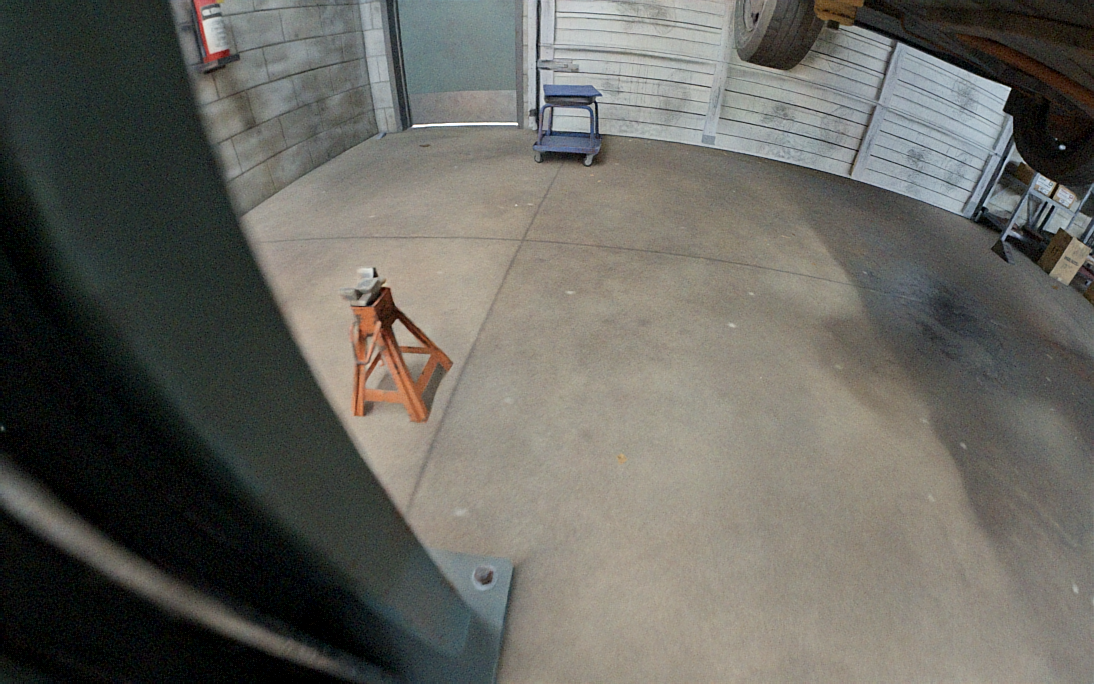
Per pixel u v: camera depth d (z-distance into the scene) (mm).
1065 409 1119
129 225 88
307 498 218
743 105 2446
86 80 52
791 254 1568
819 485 836
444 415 891
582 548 718
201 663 354
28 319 160
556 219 1590
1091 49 273
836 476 854
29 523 92
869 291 1444
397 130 2696
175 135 95
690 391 991
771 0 844
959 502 822
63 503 111
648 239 1520
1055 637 590
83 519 122
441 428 867
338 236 1456
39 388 178
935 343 1262
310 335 1046
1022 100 1128
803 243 1665
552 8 2012
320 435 228
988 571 704
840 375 1082
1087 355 1464
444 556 668
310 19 1595
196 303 127
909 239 1967
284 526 216
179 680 315
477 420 888
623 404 948
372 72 2333
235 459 161
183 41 80
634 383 995
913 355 1193
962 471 886
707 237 1583
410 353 1015
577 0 1993
